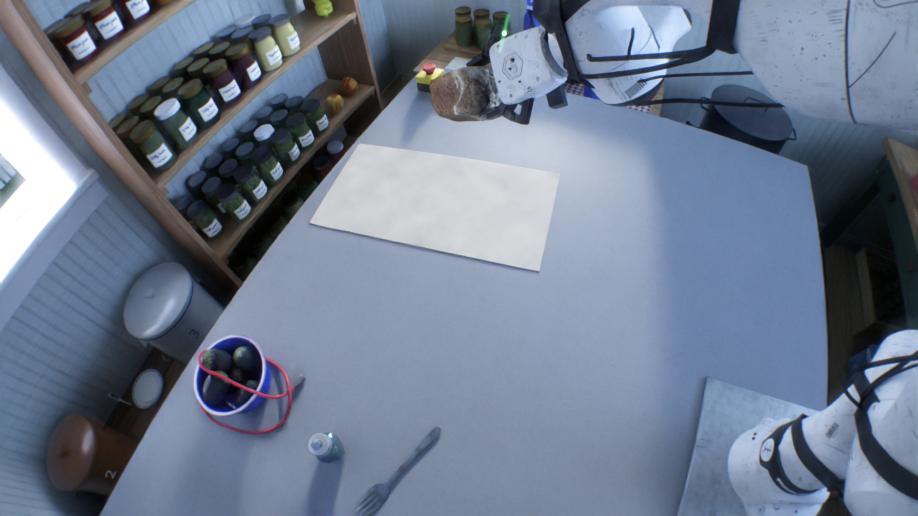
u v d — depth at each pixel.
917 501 0.223
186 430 0.684
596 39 0.370
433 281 0.857
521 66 0.562
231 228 1.250
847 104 0.207
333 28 1.300
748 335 0.733
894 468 0.247
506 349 0.762
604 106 1.165
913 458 0.235
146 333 0.985
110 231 1.028
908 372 0.304
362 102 1.620
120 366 1.158
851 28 0.178
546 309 0.804
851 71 0.188
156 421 0.693
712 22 0.252
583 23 0.358
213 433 0.683
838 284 1.485
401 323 0.806
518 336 0.776
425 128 1.144
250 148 1.284
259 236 1.452
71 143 0.830
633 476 0.611
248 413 0.707
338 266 0.892
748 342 0.725
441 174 1.030
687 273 0.827
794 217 0.894
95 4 0.614
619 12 0.351
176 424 0.691
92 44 0.627
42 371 0.867
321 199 1.013
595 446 0.647
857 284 1.403
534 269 0.856
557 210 0.945
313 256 0.912
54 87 0.652
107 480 0.854
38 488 0.748
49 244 0.829
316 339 0.794
